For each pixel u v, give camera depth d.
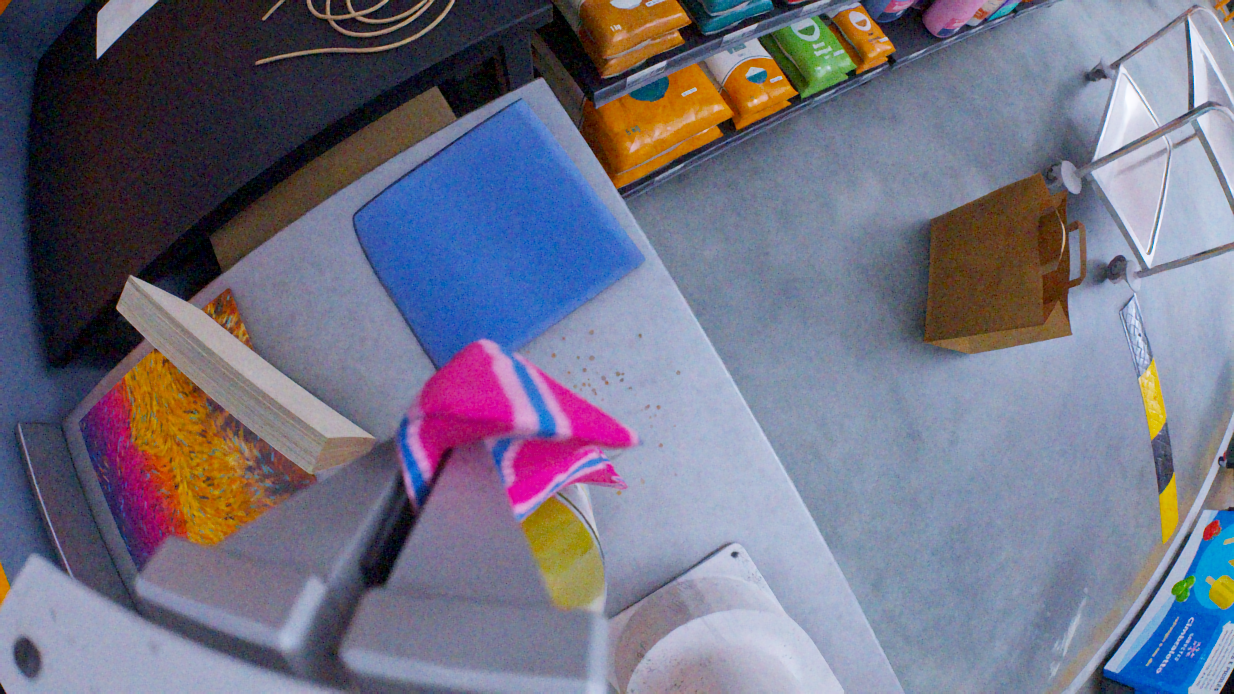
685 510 0.388
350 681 0.059
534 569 0.067
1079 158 1.425
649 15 0.695
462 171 0.394
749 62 1.080
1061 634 1.249
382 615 0.053
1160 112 1.535
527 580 0.065
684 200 1.297
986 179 1.373
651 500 0.387
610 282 0.389
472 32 0.416
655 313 0.401
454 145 0.397
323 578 0.060
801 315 1.288
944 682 1.213
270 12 0.405
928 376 1.296
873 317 1.301
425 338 0.380
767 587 0.380
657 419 0.393
